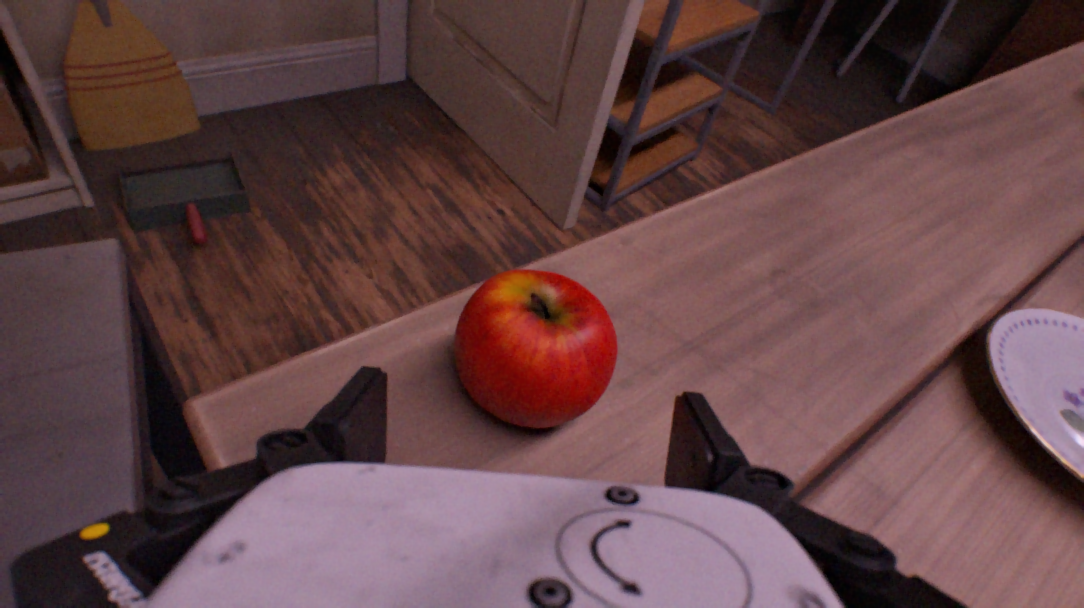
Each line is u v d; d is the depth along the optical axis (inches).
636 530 3.77
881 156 19.57
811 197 17.16
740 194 16.64
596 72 50.67
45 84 54.29
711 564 3.51
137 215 51.17
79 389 11.56
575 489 4.30
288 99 69.07
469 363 9.38
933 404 12.75
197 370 44.76
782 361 12.76
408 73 76.53
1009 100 24.86
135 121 57.92
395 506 3.85
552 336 9.00
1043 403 12.85
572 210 60.86
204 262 51.50
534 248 60.36
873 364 13.21
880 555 4.63
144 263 50.27
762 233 15.63
